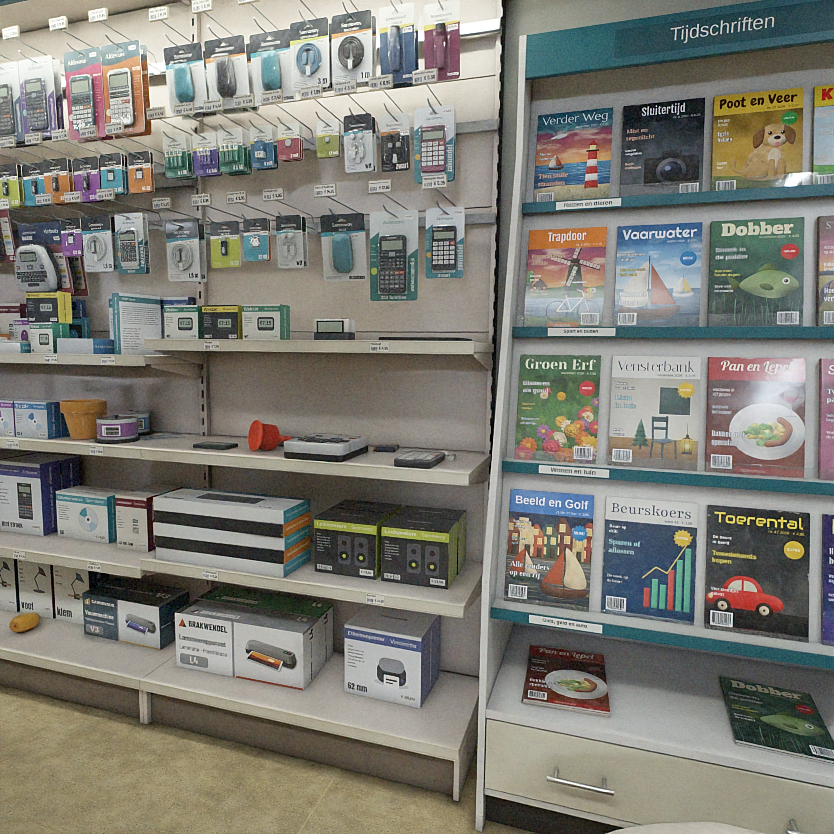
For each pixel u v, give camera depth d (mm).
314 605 2006
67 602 2262
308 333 1983
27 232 2089
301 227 1729
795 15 1408
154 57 1991
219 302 2076
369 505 1894
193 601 2025
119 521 2034
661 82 1639
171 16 2021
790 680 1612
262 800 1594
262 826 1507
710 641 1314
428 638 1790
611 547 1456
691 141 1595
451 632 1935
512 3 1750
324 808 1569
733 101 1575
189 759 1750
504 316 1551
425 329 1859
